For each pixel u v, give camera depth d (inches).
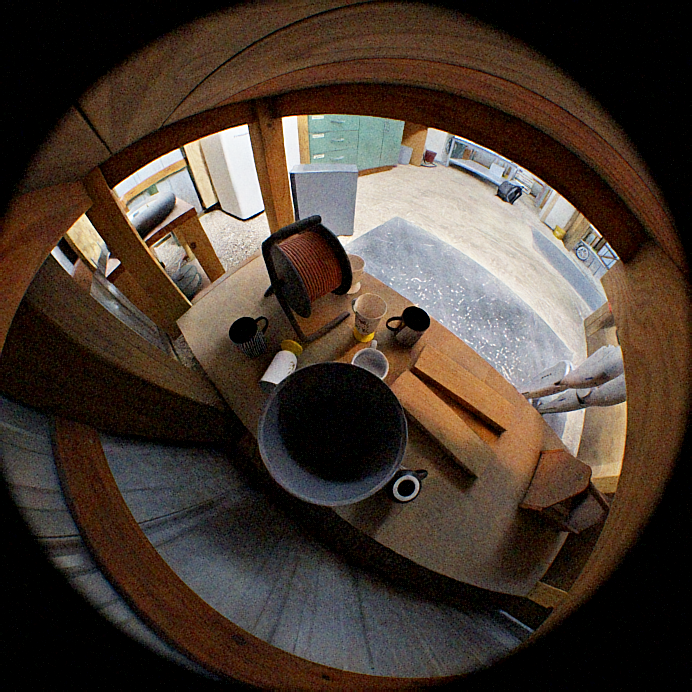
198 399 14.23
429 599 12.16
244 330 21.75
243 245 46.40
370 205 56.59
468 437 17.21
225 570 6.41
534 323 37.49
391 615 7.39
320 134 40.90
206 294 26.88
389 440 12.56
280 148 18.21
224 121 10.83
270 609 5.03
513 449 17.26
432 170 91.23
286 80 5.32
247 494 19.97
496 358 32.99
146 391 8.94
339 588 10.65
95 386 5.40
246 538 11.44
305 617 5.13
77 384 4.28
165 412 11.27
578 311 42.28
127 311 22.79
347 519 15.09
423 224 52.68
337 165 33.70
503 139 5.29
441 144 91.42
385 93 6.94
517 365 32.30
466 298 39.39
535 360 32.80
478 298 39.66
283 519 19.39
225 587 4.90
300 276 17.28
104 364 5.65
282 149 18.53
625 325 3.13
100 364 5.42
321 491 10.52
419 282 40.69
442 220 55.33
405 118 8.33
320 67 3.49
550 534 9.27
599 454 13.87
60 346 3.02
